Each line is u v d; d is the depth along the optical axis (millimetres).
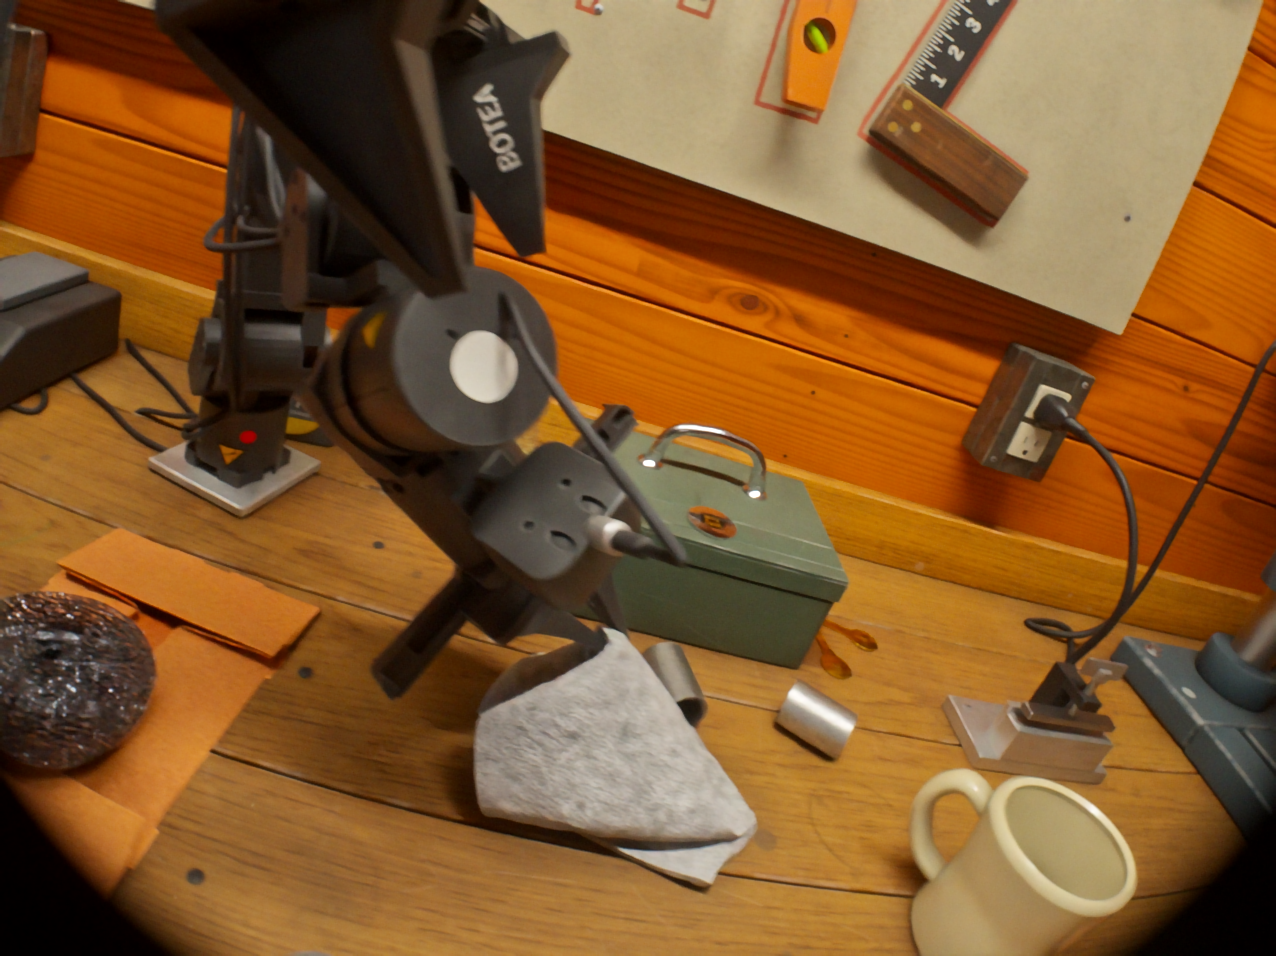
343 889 256
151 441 474
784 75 510
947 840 377
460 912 264
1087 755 445
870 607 603
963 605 657
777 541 487
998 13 509
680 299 618
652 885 304
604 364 635
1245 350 647
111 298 537
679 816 310
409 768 323
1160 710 555
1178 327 638
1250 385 568
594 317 621
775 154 548
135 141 564
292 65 149
